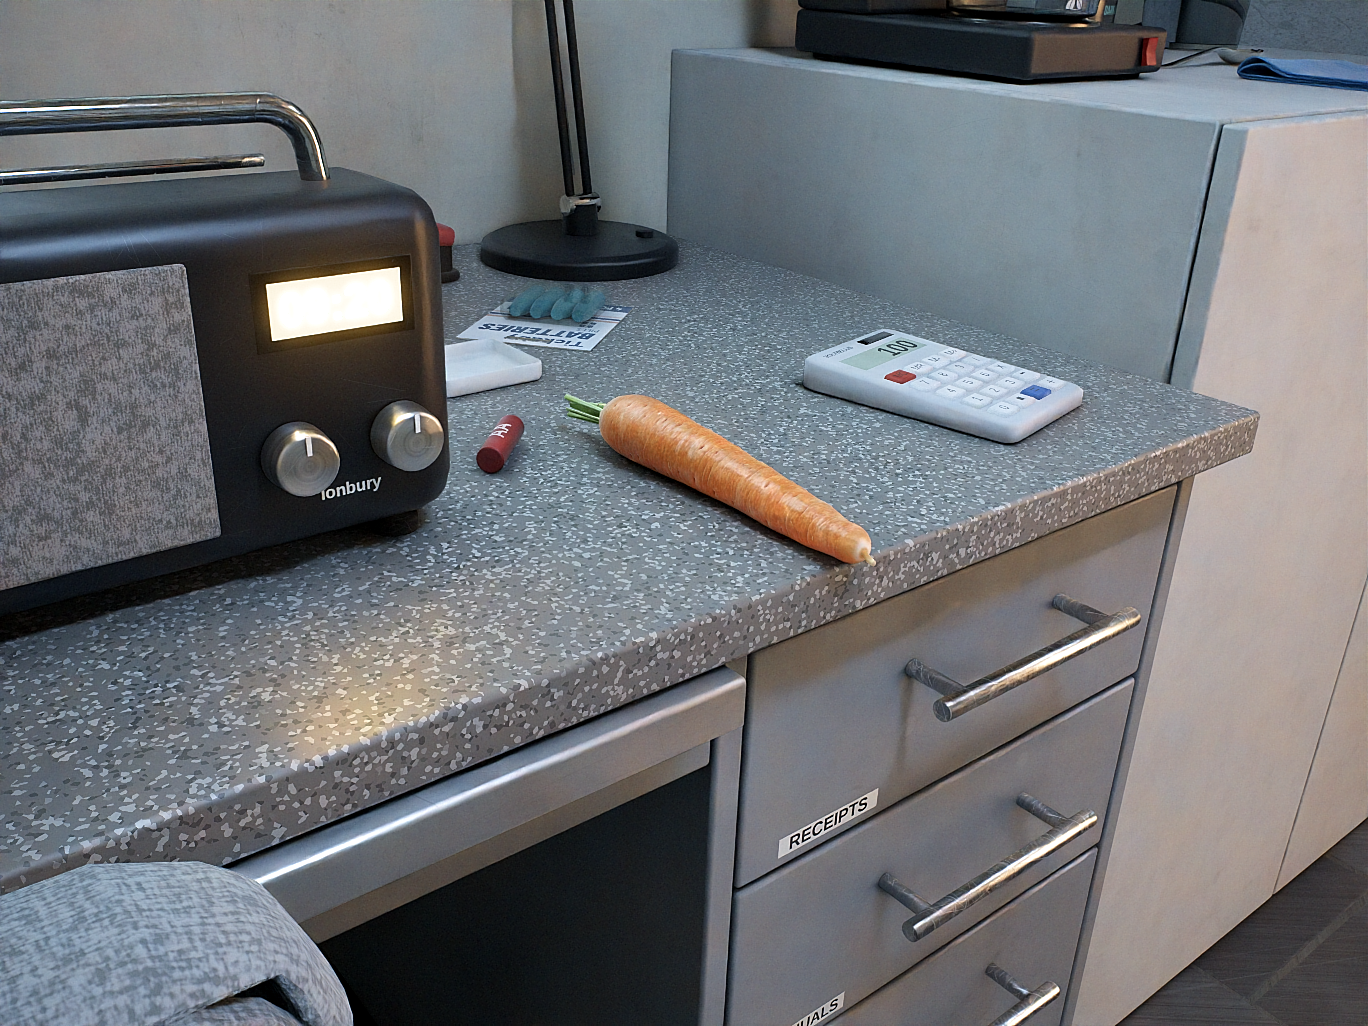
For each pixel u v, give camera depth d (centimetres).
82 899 12.5
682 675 50.5
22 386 42.3
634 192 120.4
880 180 100.9
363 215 48.5
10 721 41.9
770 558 55.2
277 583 51.5
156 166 49.5
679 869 62.8
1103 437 70.9
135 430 45.3
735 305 94.5
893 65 108.7
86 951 12.0
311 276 47.6
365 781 42.1
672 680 50.2
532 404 72.6
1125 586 78.1
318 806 41.2
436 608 50.0
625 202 120.1
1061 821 76.5
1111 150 84.3
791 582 53.2
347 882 42.0
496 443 62.8
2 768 39.5
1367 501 112.2
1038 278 91.3
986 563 66.9
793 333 88.1
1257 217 81.5
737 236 116.1
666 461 61.4
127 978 11.8
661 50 116.7
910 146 97.6
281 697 43.8
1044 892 86.5
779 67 106.7
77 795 38.5
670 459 61.2
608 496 60.8
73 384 43.3
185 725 42.0
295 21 94.8
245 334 46.8
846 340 87.0
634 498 60.7
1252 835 124.4
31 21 84.0
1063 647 67.0
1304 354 93.2
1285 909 143.3
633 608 50.6
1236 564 98.8
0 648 46.1
